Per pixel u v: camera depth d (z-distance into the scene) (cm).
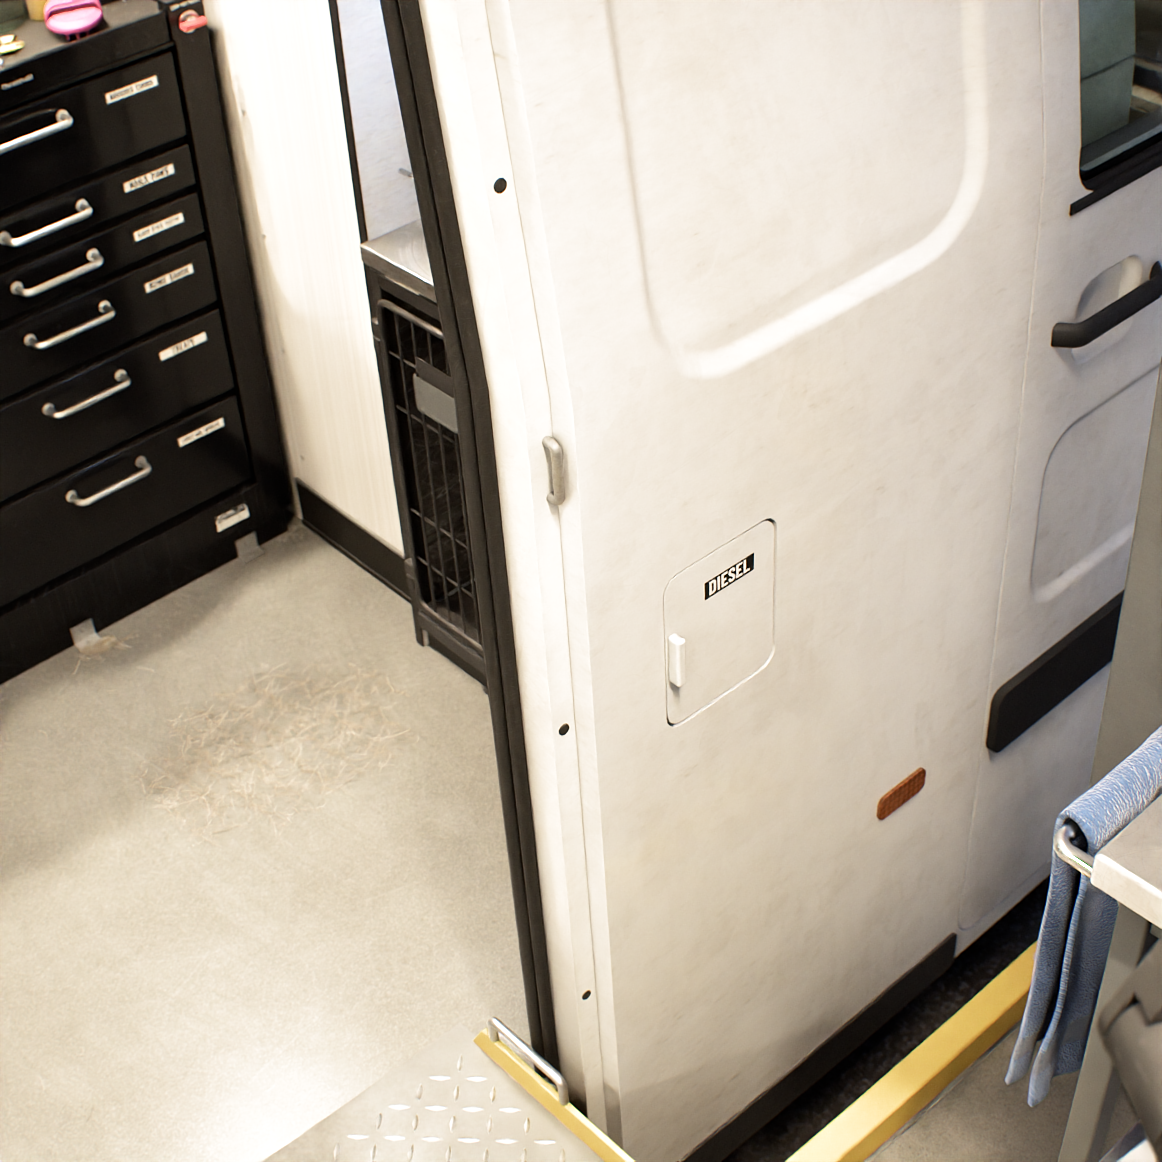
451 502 272.7
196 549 297.1
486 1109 213.4
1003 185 181.8
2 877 248.1
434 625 275.3
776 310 167.1
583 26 138.5
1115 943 142.0
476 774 260.3
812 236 166.6
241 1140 212.0
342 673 279.4
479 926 237.5
